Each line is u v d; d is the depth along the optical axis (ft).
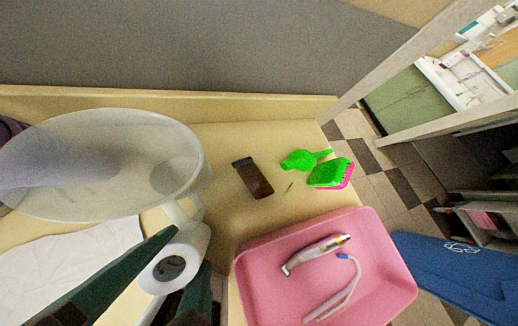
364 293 0.629
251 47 0.438
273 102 0.686
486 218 4.048
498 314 2.116
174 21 0.336
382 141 5.062
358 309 0.571
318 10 0.375
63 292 0.405
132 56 0.393
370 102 5.715
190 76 0.497
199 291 0.292
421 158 5.912
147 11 0.309
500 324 2.129
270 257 0.589
